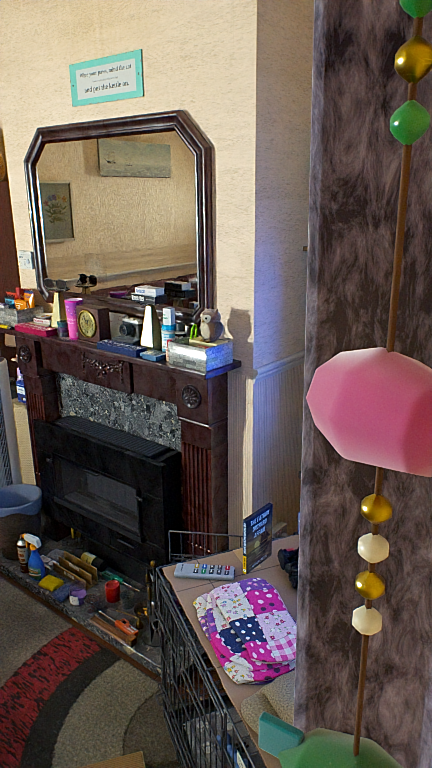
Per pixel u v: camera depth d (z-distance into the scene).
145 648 2.337
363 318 0.209
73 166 2.415
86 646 2.411
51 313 2.720
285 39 1.896
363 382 0.137
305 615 0.249
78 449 2.600
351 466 0.227
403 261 0.202
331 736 0.194
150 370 2.320
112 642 2.413
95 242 2.449
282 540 1.998
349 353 0.153
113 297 2.466
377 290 0.206
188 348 2.024
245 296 2.054
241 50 1.824
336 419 0.140
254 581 1.721
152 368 2.310
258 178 1.923
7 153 2.685
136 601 2.608
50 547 3.017
